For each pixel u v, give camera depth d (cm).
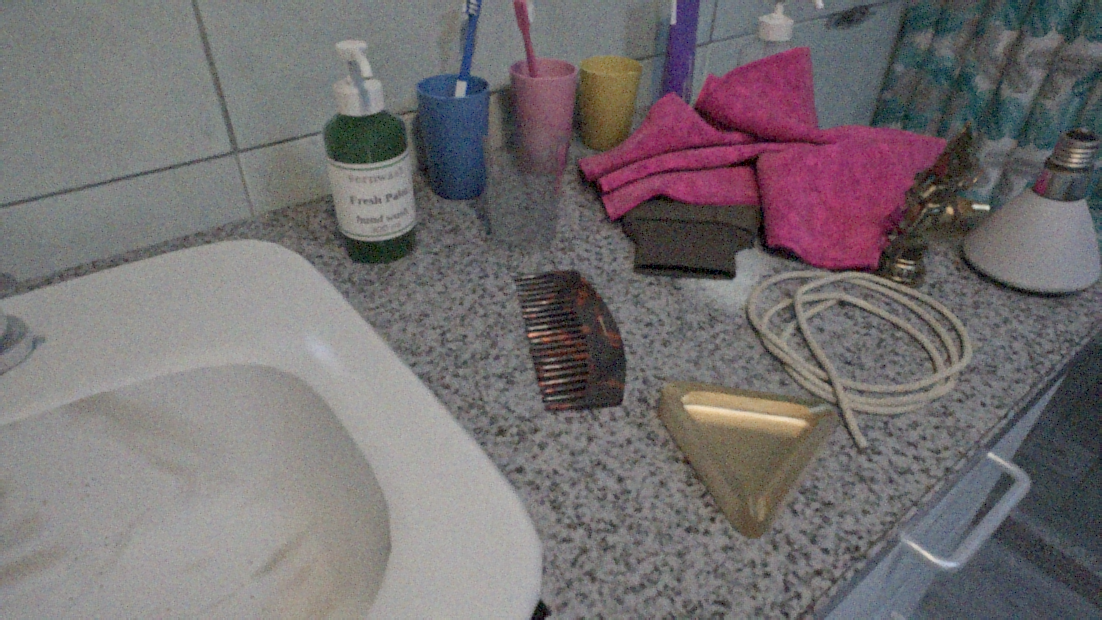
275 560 44.3
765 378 43.7
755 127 62.8
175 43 49.8
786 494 33.7
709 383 43.2
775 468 36.6
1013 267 51.4
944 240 58.6
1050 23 96.1
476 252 55.5
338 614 40.7
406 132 65.4
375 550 38.1
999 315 49.8
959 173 49.1
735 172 61.8
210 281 48.6
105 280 48.5
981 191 112.1
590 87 68.8
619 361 44.0
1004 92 103.9
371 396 39.4
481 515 32.8
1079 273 50.2
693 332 47.4
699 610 30.8
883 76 119.8
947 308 50.4
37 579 41.8
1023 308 50.6
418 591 29.6
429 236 57.5
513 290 51.2
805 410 39.0
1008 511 48.2
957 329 47.8
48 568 42.1
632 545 33.5
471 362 44.4
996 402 42.3
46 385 39.6
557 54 72.3
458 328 47.3
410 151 66.8
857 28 106.9
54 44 45.5
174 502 45.2
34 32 44.5
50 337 43.2
